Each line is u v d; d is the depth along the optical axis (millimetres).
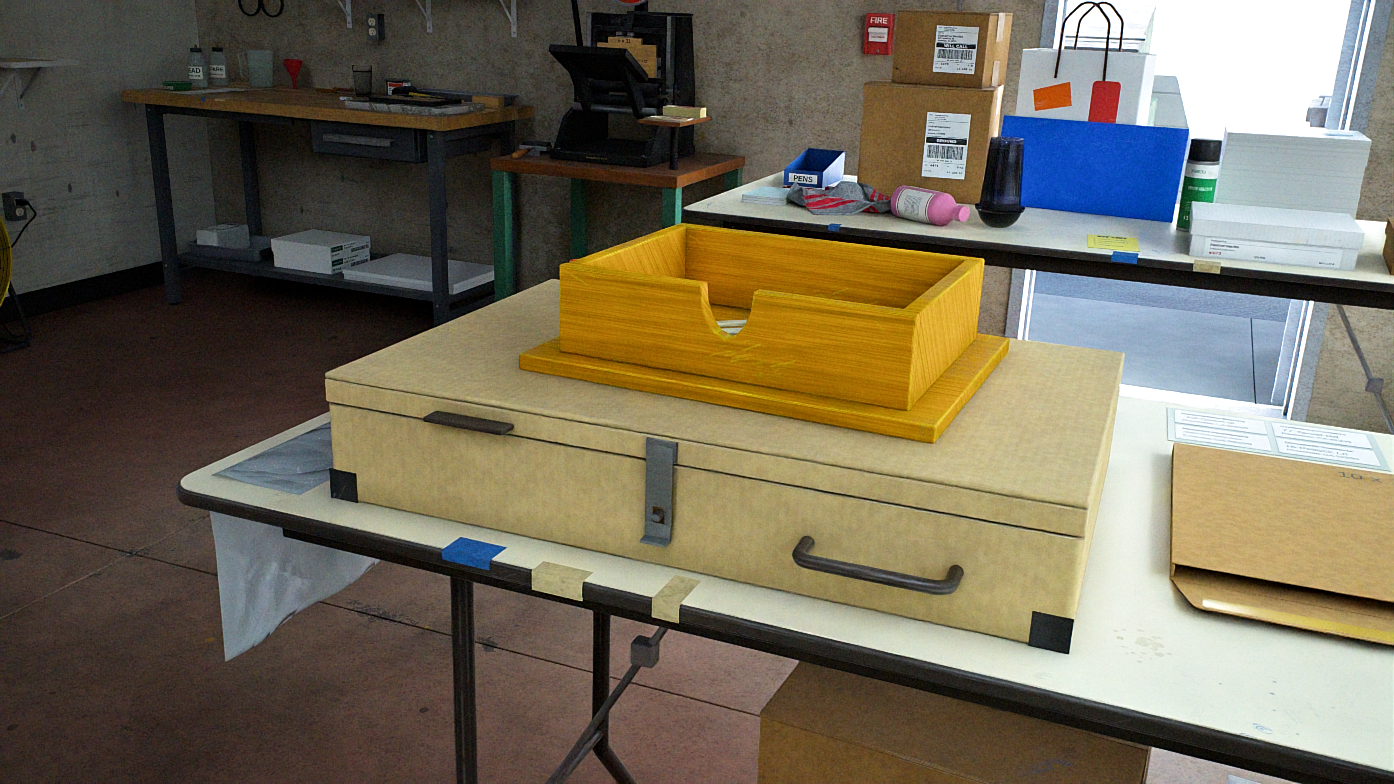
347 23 5168
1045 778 1212
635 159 4198
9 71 4676
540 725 2339
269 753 2229
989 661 917
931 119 2911
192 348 4587
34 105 4794
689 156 4522
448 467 1101
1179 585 1042
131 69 5188
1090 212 2862
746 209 2769
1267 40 7483
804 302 1037
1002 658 922
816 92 4479
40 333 4703
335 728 2309
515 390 1093
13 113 4717
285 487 1181
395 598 2797
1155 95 7805
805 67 4469
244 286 5516
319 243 4956
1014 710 961
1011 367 1214
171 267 5112
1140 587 1042
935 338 1076
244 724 2312
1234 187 2704
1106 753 1256
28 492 3292
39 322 4846
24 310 4884
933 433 995
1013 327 4426
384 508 1142
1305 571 1051
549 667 2537
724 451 992
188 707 2360
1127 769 1231
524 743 2282
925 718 1304
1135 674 907
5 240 4376
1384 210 3885
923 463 956
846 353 1033
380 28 5082
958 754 1244
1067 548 908
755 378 1076
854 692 1347
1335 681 909
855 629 955
